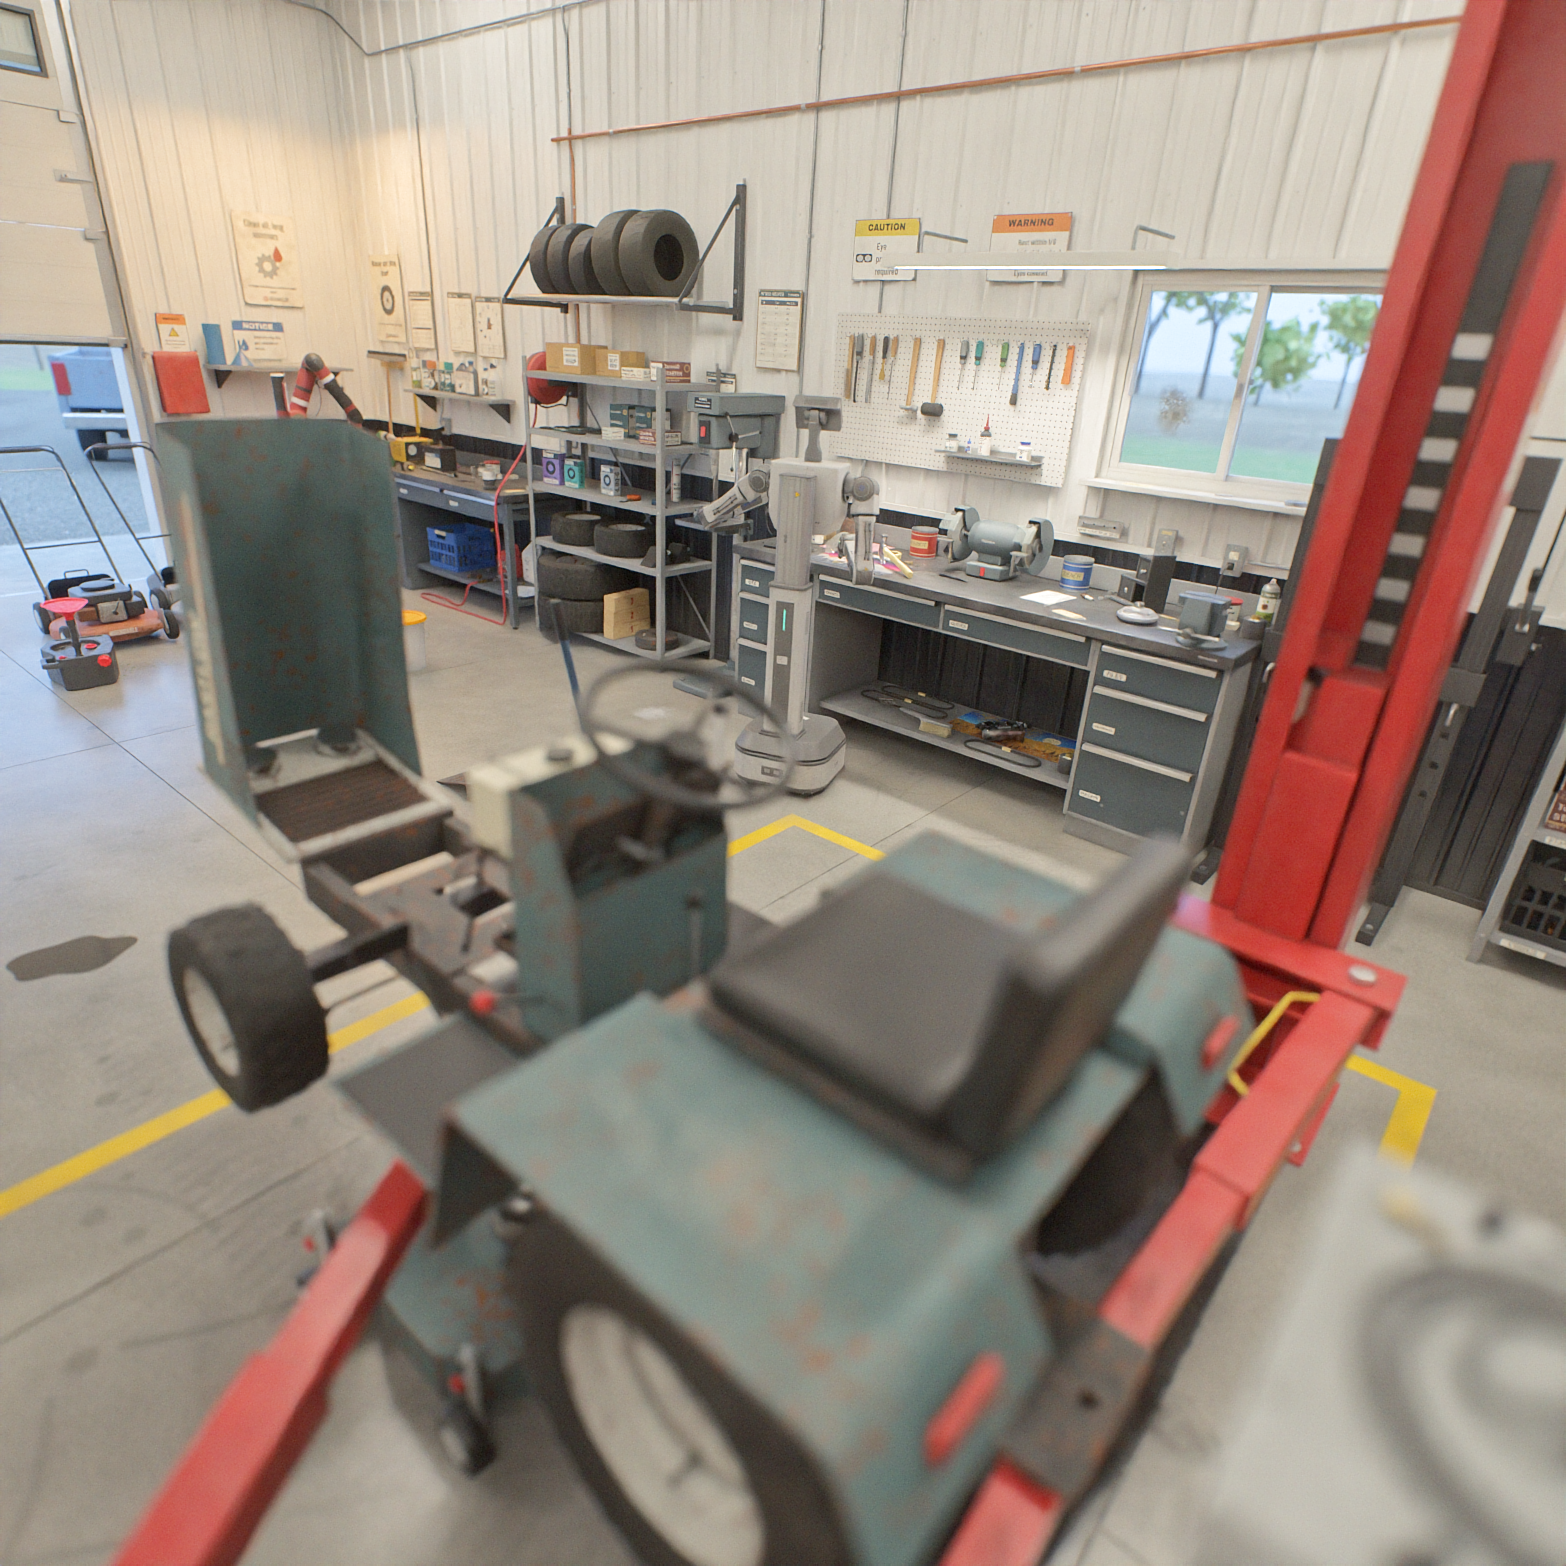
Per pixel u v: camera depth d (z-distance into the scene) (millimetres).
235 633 2222
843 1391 815
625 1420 1221
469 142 6085
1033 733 4534
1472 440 2007
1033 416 4185
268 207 6745
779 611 3928
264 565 2199
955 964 1235
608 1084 1132
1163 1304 1416
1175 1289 1440
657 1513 1159
